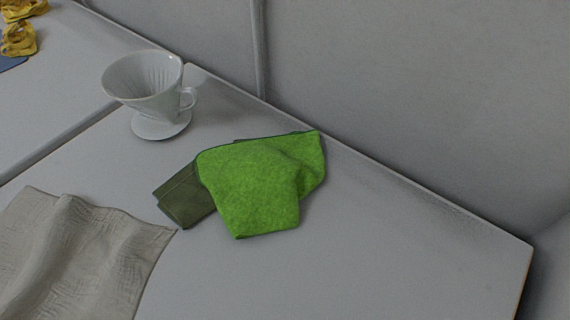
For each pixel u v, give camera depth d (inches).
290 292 14.96
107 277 14.83
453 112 17.80
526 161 16.96
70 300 14.60
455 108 17.56
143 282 15.10
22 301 13.86
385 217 17.34
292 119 21.78
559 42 12.67
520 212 19.36
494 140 17.35
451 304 14.63
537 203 18.20
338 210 17.59
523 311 15.97
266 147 19.25
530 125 15.59
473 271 15.56
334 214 17.44
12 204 17.43
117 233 16.63
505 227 20.89
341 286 15.14
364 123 22.72
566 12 11.91
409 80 18.20
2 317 13.20
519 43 13.60
